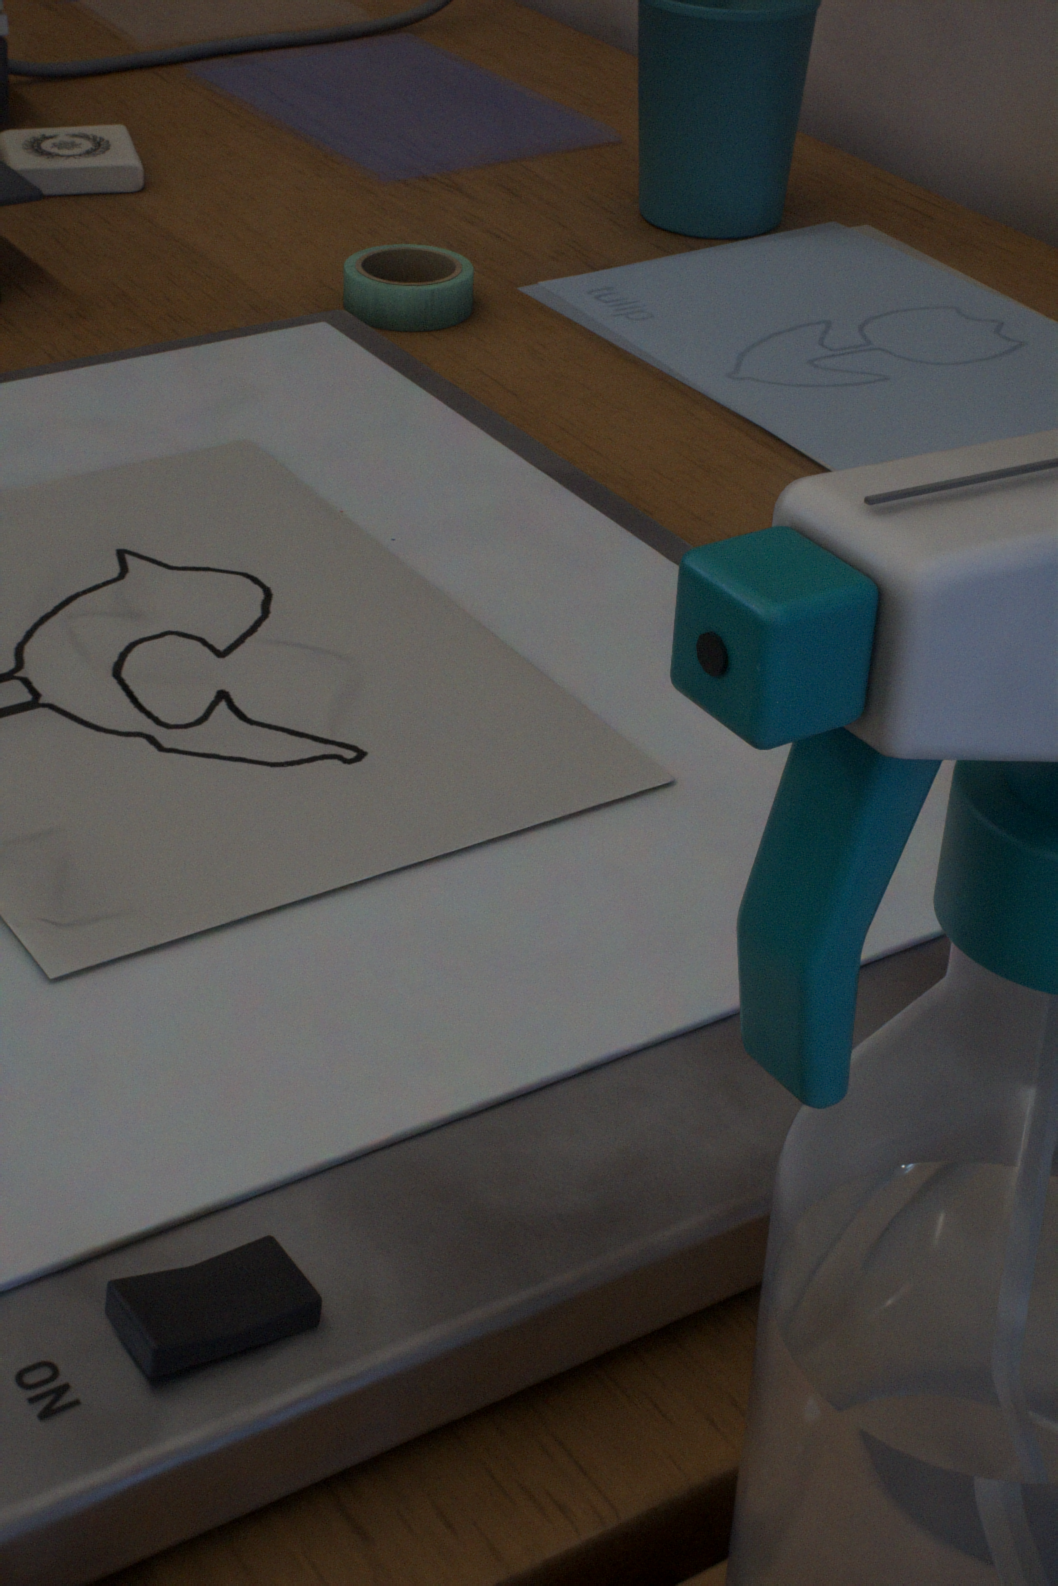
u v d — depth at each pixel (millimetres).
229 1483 382
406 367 730
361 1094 441
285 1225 415
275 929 483
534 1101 446
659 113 893
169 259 869
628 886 501
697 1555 415
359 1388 389
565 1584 397
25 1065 444
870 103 1011
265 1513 396
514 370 798
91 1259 406
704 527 707
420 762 535
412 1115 437
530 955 479
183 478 650
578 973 475
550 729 549
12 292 836
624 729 553
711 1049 461
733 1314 439
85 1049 449
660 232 915
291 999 464
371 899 493
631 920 491
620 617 598
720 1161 434
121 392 699
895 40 989
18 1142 426
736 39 866
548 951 480
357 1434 393
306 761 533
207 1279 396
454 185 950
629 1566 405
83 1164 422
